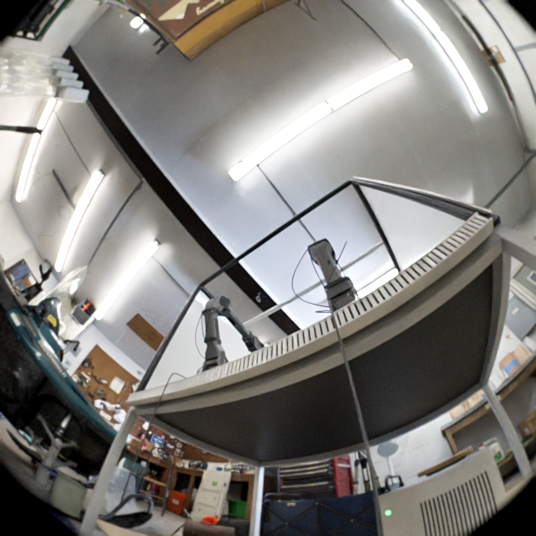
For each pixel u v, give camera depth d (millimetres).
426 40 1166
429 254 308
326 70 1555
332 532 366
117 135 1723
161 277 2587
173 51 1447
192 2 730
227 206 2184
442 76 1359
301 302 2635
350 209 2139
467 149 1696
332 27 1304
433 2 762
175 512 1152
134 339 3196
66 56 1069
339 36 1352
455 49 1104
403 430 602
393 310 325
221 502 1216
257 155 1920
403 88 1535
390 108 1659
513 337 1215
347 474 1340
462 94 1399
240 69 1585
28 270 1618
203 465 2105
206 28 1141
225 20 1148
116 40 1243
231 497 1648
